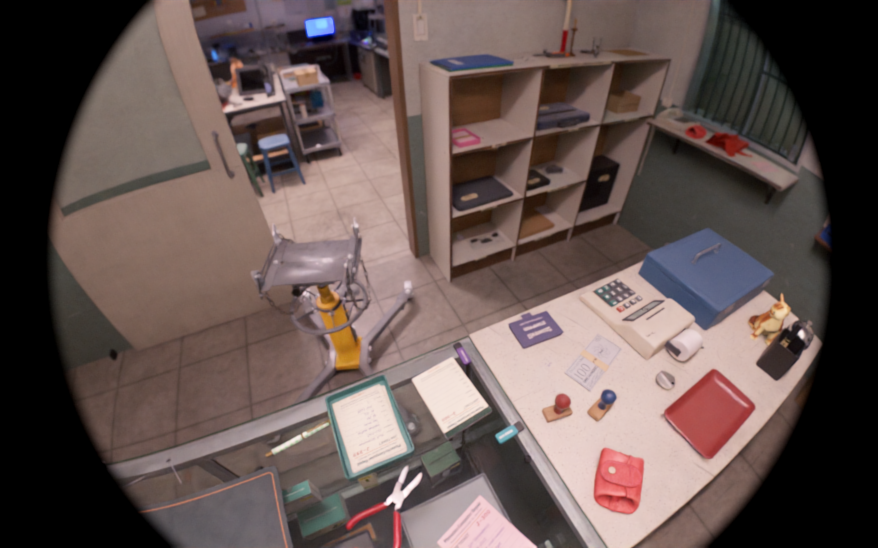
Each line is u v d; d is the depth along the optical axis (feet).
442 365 2.458
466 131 5.958
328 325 4.921
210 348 6.178
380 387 2.353
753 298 2.827
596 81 6.094
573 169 7.433
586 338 2.633
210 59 17.892
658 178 7.310
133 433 4.838
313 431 2.114
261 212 5.602
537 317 2.744
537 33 5.839
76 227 4.304
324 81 10.962
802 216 4.758
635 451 1.972
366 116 15.721
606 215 8.364
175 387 5.536
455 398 2.267
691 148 6.376
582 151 7.022
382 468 1.960
